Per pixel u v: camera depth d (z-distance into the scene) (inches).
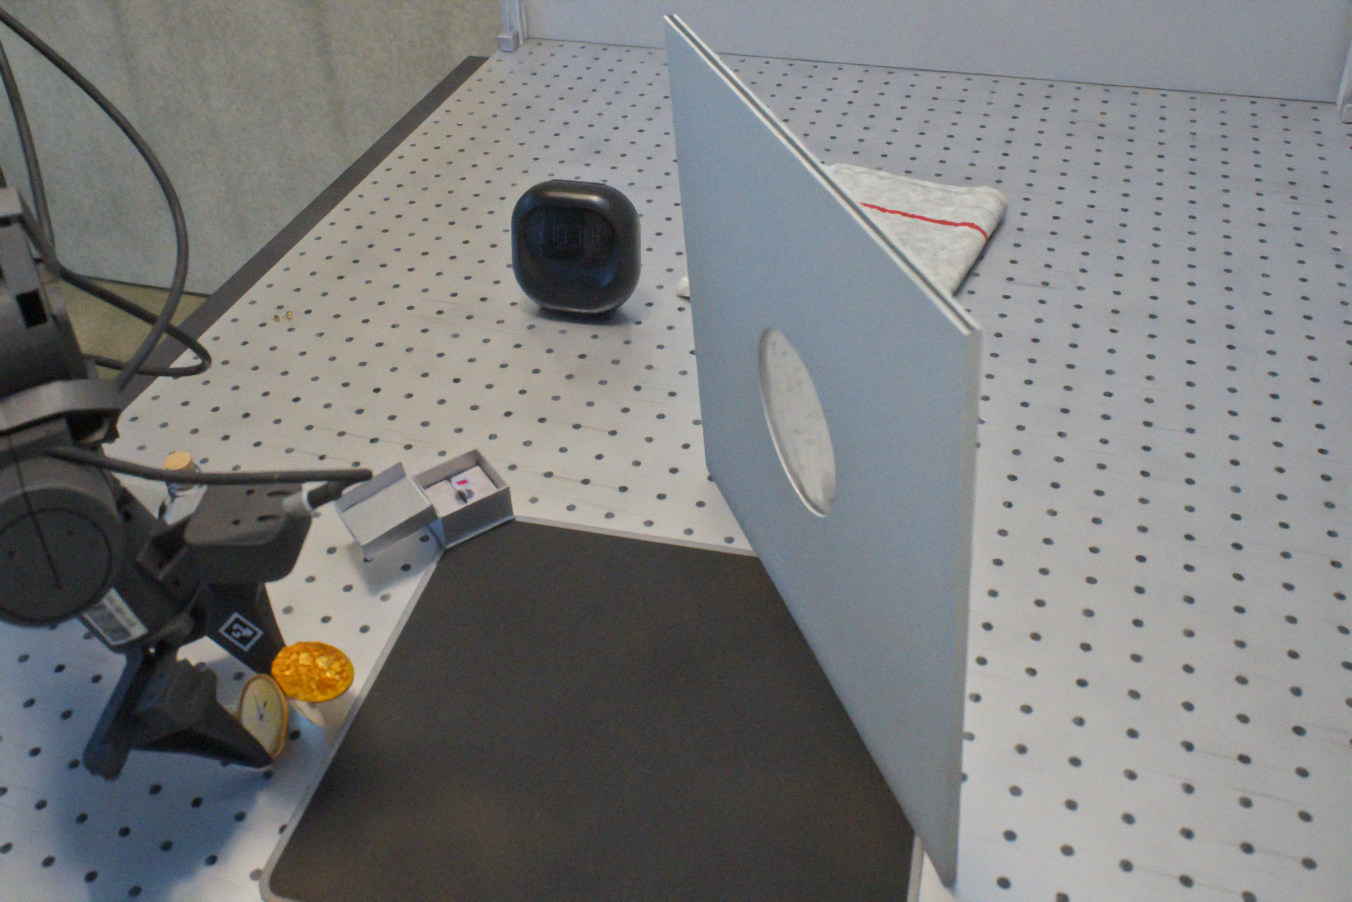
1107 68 50.35
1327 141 45.85
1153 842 24.34
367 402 37.08
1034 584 29.78
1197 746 25.98
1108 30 49.61
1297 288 38.66
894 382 20.22
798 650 28.51
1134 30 49.28
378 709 27.94
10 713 28.66
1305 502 31.36
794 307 23.92
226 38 87.79
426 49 82.99
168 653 25.03
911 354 19.33
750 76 53.52
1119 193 43.86
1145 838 24.41
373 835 25.43
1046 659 28.00
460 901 24.16
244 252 97.50
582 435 35.23
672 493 33.10
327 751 27.13
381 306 41.14
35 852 25.74
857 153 47.58
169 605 25.03
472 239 44.18
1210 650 27.91
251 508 24.31
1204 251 40.62
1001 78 51.79
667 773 26.15
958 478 18.81
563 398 36.63
